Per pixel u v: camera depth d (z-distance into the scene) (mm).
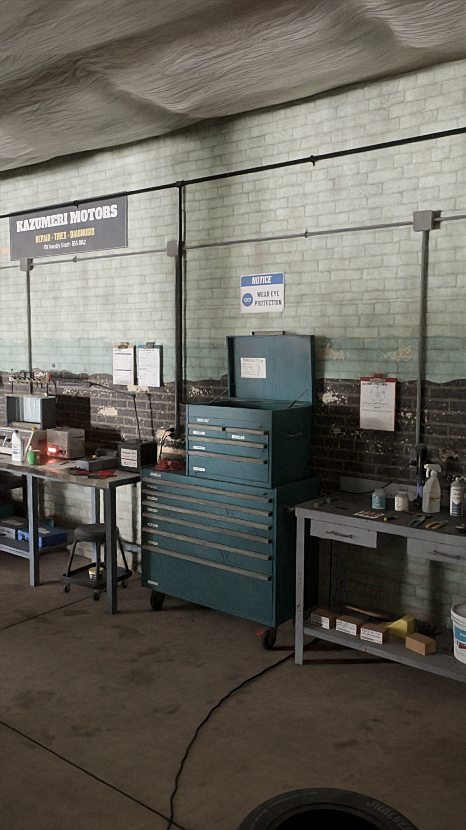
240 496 4038
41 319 5917
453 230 3692
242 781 2841
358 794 2460
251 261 4520
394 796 2755
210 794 2759
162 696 3517
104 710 3383
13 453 5232
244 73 3592
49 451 5393
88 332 5561
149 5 2840
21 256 6016
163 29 3271
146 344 5141
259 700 3481
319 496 4289
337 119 4063
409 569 3996
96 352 5518
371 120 3933
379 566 4114
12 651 4026
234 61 3431
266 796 2749
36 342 5987
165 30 3275
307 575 4232
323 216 4166
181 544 4398
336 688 3606
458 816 2643
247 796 2748
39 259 5874
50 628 4349
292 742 3118
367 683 3662
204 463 4252
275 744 3102
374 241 3976
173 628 4353
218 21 3147
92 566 5247
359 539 3575
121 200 5209
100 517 5640
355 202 4031
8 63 3461
